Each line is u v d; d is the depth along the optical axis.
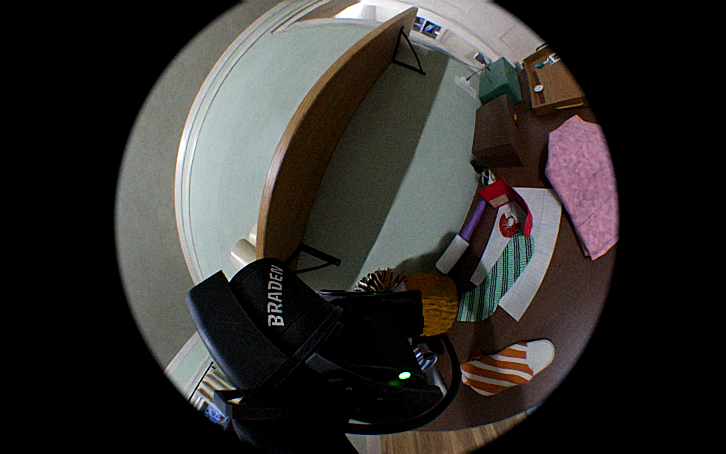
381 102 0.289
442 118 0.297
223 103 0.197
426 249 0.402
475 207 0.316
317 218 0.371
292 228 0.268
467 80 0.196
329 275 0.418
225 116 0.230
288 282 0.054
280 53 0.159
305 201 0.290
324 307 0.054
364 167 0.341
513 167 0.174
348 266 0.410
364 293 0.142
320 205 0.363
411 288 0.264
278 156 0.136
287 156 0.142
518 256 0.132
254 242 0.292
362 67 0.140
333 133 0.251
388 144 0.325
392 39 0.102
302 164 0.196
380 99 0.286
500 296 0.136
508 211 0.188
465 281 0.259
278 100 0.261
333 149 0.311
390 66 0.238
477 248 0.265
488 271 0.202
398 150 0.330
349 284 0.428
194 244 0.396
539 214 0.098
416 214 0.374
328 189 0.353
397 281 0.258
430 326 0.214
